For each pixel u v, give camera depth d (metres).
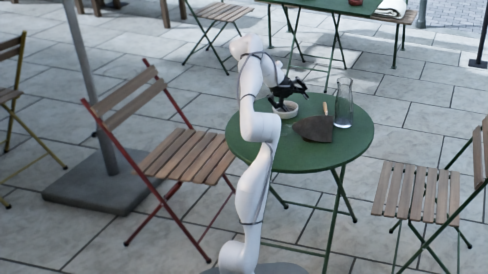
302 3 3.302
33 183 2.485
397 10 3.945
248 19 4.873
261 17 4.961
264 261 2.190
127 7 4.830
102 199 2.350
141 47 4.043
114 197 2.370
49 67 3.580
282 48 4.320
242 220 1.415
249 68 1.488
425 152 3.092
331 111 2.063
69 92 3.302
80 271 2.045
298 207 2.525
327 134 1.839
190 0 5.201
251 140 1.392
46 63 3.634
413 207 1.934
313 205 2.549
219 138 2.218
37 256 2.092
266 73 1.619
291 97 2.135
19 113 3.023
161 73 3.676
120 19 4.536
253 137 1.383
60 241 2.175
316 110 2.057
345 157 1.779
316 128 1.832
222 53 4.099
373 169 2.878
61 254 2.113
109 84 3.450
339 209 2.544
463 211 2.629
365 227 2.446
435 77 4.104
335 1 3.416
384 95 3.724
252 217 1.415
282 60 4.098
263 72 1.613
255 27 4.699
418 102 3.681
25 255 2.090
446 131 3.347
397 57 4.401
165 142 2.150
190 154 2.092
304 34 4.667
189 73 3.720
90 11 4.635
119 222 2.309
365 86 3.828
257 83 1.476
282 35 4.589
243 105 1.424
